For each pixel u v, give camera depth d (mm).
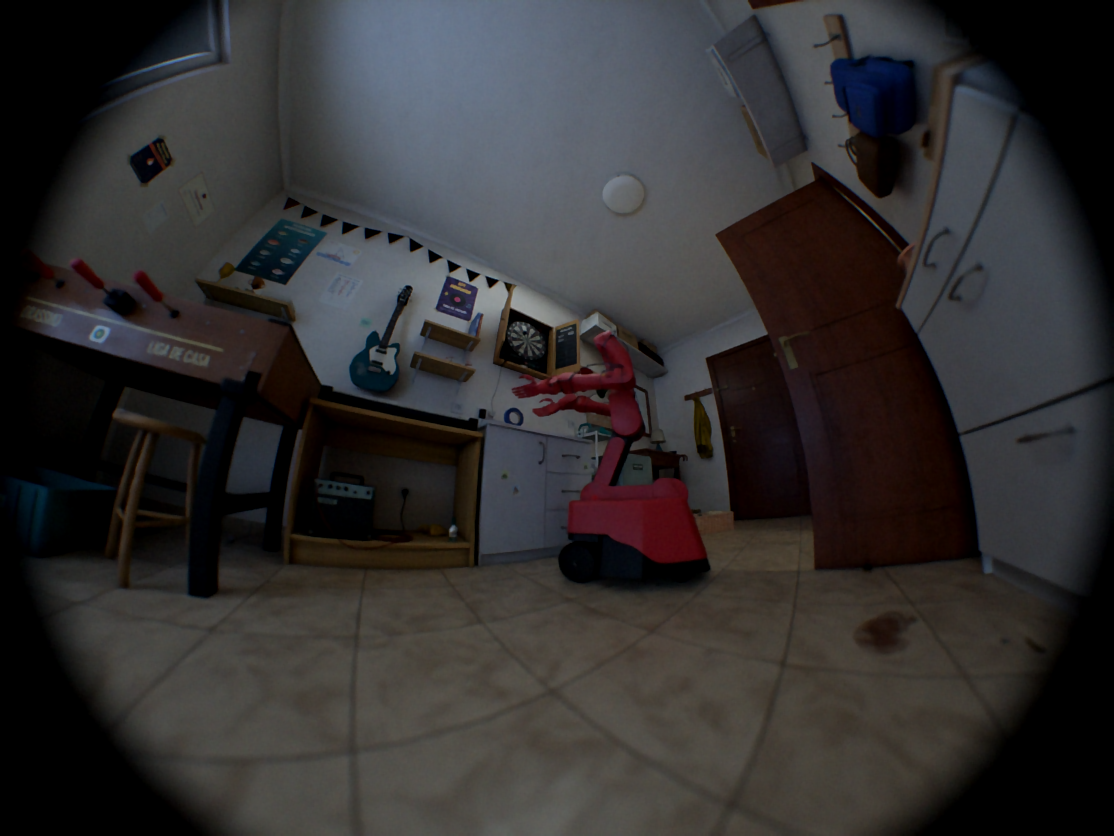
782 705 162
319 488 725
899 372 484
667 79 624
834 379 702
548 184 1380
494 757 147
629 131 974
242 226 696
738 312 2577
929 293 253
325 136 693
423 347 1533
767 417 2220
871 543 470
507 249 1961
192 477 308
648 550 833
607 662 383
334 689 182
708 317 2749
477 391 1737
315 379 822
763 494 2084
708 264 1985
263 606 289
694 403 2811
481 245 1894
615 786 107
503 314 1890
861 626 240
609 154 1143
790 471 1918
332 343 1135
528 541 1259
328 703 151
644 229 1725
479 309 1910
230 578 309
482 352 1839
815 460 723
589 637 492
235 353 372
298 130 572
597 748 168
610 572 840
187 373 267
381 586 643
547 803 87
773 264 944
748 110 536
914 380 435
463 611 593
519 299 2232
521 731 198
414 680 269
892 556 394
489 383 1817
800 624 349
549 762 146
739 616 479
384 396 1306
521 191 1427
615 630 521
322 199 1088
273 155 588
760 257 1003
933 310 259
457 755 140
